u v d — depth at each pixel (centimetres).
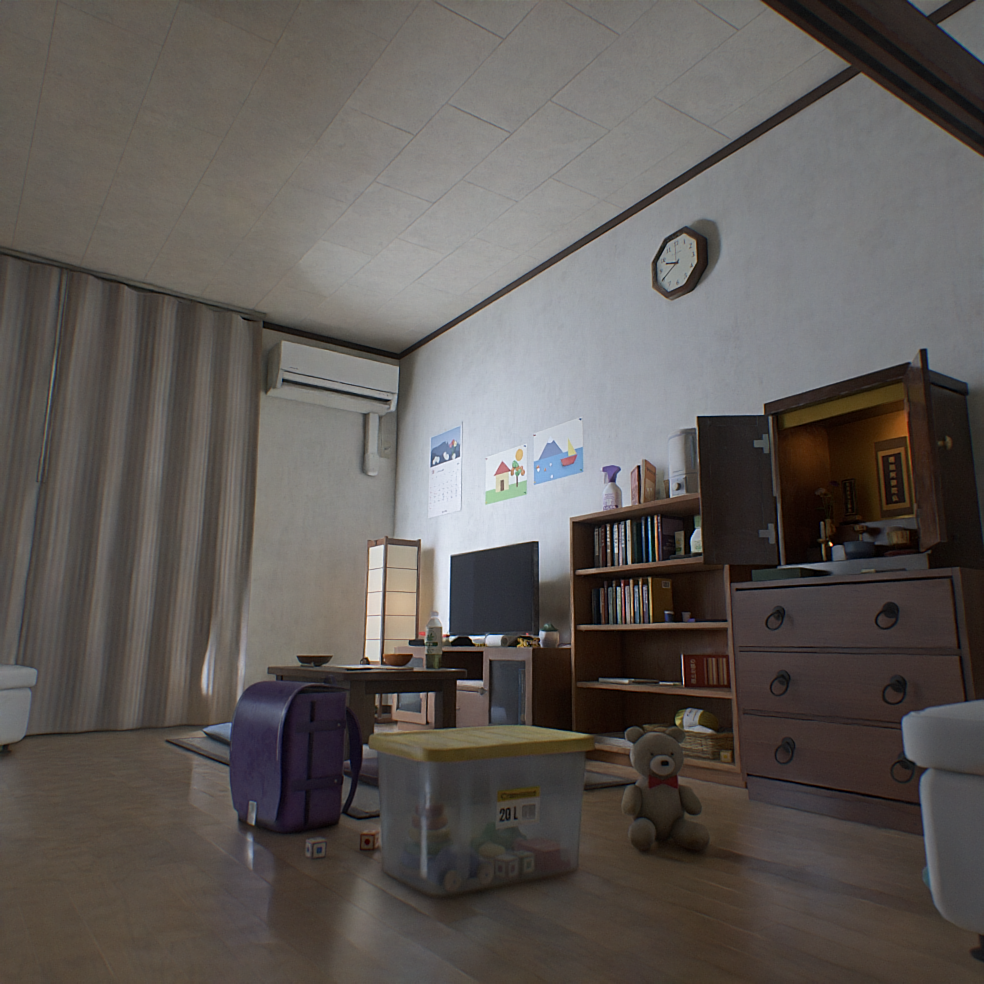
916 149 253.8
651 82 283.7
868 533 237.6
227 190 352.2
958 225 239.9
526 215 369.5
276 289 448.4
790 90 288.1
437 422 489.5
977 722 115.8
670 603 301.2
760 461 243.2
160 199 360.3
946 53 193.4
